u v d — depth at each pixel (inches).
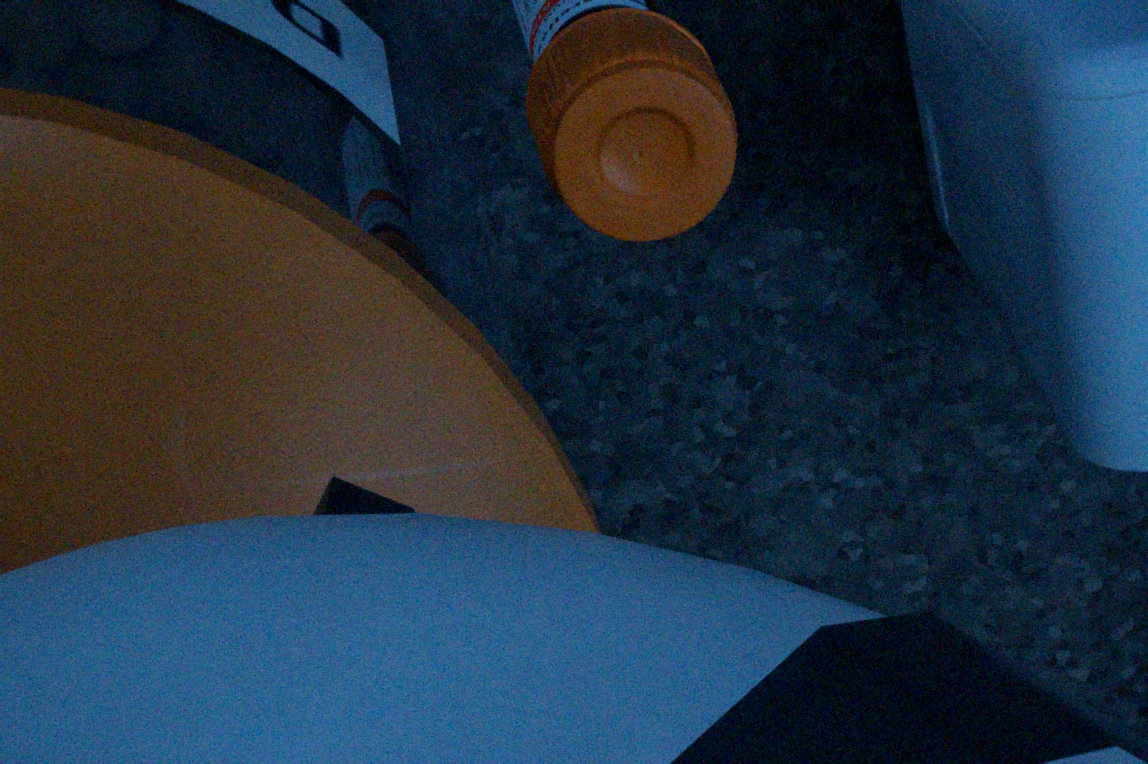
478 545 3.99
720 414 13.83
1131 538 14.30
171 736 3.40
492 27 13.02
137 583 3.86
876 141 13.40
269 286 7.90
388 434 8.10
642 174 10.05
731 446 13.89
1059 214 10.57
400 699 3.48
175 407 7.99
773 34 13.17
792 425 13.89
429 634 3.66
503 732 3.43
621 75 9.88
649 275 13.53
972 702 2.39
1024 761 2.32
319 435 8.07
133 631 3.70
